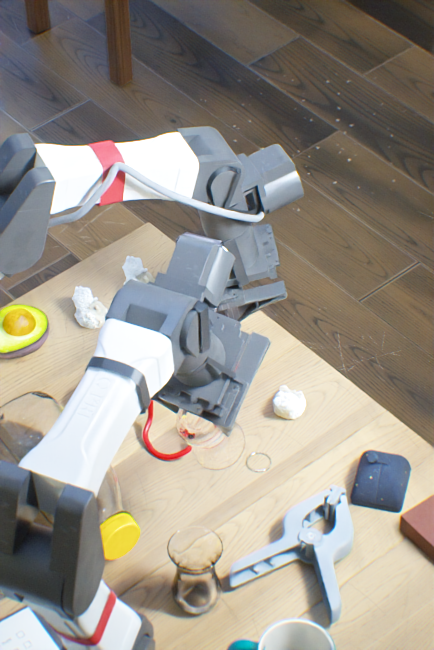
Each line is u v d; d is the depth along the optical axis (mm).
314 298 3558
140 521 2155
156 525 2150
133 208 3761
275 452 2223
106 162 2083
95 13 4245
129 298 1740
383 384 3392
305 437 2238
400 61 4078
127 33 3972
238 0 4262
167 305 1731
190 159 2120
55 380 2319
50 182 2029
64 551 1603
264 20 4203
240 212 2197
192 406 1895
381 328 3495
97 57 4126
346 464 2205
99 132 3938
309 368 2319
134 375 1681
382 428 2244
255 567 2079
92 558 1634
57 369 2333
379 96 3993
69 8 4262
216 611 2060
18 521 1620
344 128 3920
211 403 1884
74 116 3980
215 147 2148
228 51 4125
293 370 2318
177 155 2121
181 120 3958
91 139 3923
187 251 1804
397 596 2066
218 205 2162
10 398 2300
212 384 1889
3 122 3974
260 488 2184
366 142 3884
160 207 3761
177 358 1742
